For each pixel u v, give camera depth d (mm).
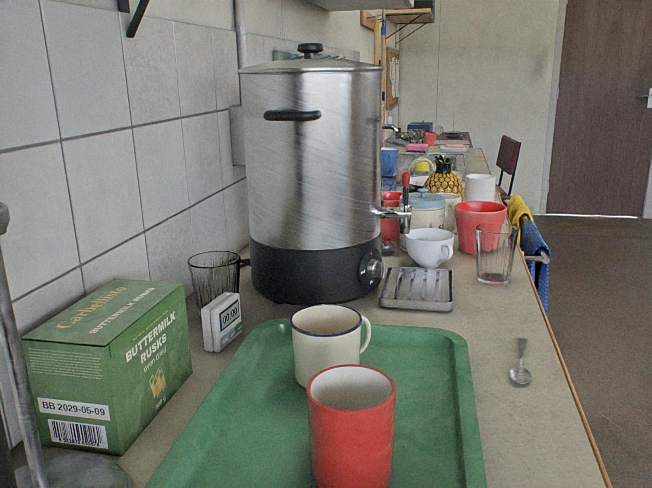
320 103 810
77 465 544
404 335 782
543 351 767
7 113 558
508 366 731
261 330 793
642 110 4575
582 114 4679
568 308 3057
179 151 920
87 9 673
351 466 488
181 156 928
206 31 1002
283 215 869
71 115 653
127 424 582
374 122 871
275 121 829
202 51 989
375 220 924
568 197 4897
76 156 665
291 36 1565
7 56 554
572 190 4873
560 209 4941
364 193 883
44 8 602
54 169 629
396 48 4581
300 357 670
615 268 3640
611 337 2723
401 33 4779
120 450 572
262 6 1316
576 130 4725
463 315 884
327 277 889
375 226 927
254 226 923
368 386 545
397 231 1271
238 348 794
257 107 843
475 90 4787
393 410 497
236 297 813
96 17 690
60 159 638
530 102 4723
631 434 2007
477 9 4601
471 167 2186
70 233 661
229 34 1106
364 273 916
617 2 4391
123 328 572
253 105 850
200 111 992
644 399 2215
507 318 870
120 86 747
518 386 685
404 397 660
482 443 583
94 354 543
